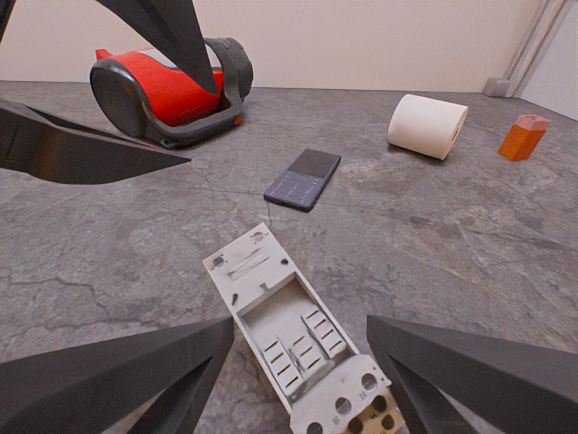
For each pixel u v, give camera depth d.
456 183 0.327
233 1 0.535
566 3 0.546
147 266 0.208
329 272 0.211
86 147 0.099
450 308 0.191
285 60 0.609
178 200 0.276
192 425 0.070
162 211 0.261
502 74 0.664
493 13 0.580
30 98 0.507
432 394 0.070
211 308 0.183
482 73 0.659
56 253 0.215
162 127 0.339
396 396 0.077
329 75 0.636
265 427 0.133
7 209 0.254
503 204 0.296
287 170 0.318
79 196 0.275
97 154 0.104
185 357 0.066
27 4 0.515
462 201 0.297
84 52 0.571
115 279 0.198
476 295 0.200
